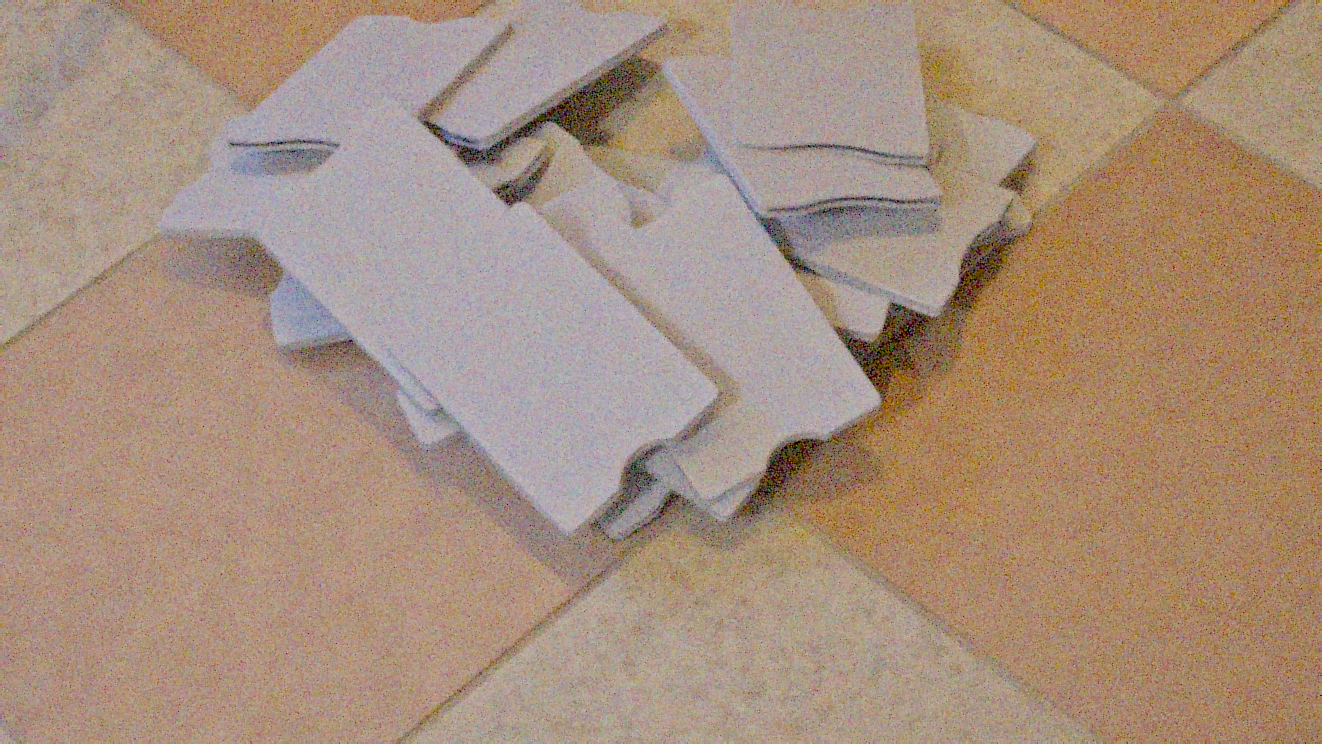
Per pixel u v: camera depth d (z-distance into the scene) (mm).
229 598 868
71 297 950
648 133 976
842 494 876
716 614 852
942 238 909
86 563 880
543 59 970
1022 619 843
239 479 896
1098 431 884
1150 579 848
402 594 864
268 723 839
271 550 878
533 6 1009
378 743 832
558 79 955
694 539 869
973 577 853
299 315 924
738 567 862
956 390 898
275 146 944
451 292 889
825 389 869
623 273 892
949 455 882
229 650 856
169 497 894
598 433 861
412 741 834
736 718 829
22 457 908
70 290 951
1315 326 903
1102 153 956
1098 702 823
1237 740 812
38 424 916
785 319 880
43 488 899
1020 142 945
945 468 879
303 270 904
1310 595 841
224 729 839
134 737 840
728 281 887
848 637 843
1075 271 924
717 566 862
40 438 912
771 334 878
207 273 951
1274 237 927
